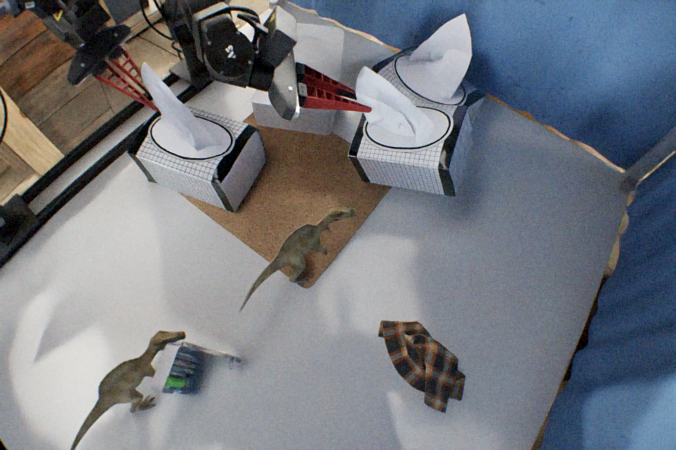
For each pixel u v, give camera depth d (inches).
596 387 19.63
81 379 22.67
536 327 25.09
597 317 24.73
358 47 39.27
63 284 25.84
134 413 21.87
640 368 17.08
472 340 24.66
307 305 25.65
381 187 30.38
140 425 21.55
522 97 33.81
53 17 19.89
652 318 18.80
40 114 55.31
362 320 25.22
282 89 18.61
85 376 22.78
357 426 22.02
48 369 22.80
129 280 26.20
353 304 25.74
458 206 29.78
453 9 31.52
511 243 28.25
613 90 27.61
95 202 29.35
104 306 25.19
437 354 23.10
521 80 32.52
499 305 25.86
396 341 24.49
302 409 22.44
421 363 22.92
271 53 17.38
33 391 21.97
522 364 23.87
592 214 29.68
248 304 25.60
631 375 17.46
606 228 29.05
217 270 26.76
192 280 26.35
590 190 30.86
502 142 33.18
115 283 26.05
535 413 22.33
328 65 32.16
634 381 16.78
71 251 27.16
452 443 21.55
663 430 12.40
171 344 20.29
